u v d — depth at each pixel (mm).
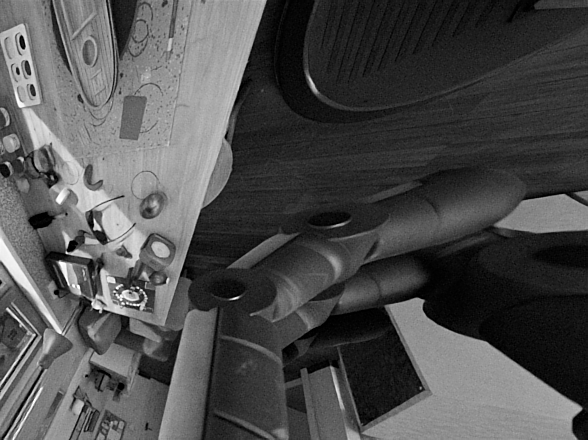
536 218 572
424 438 594
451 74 412
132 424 3675
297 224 62
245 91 667
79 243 799
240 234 1104
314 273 53
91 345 1796
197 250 1311
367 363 707
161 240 584
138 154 459
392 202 52
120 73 368
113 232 681
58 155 559
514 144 563
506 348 51
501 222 606
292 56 498
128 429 3647
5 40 410
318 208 62
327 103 509
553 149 543
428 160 647
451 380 468
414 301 591
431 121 595
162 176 471
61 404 1771
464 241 58
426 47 404
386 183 724
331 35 441
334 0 411
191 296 63
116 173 518
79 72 354
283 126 738
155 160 452
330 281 54
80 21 305
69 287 1064
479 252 55
